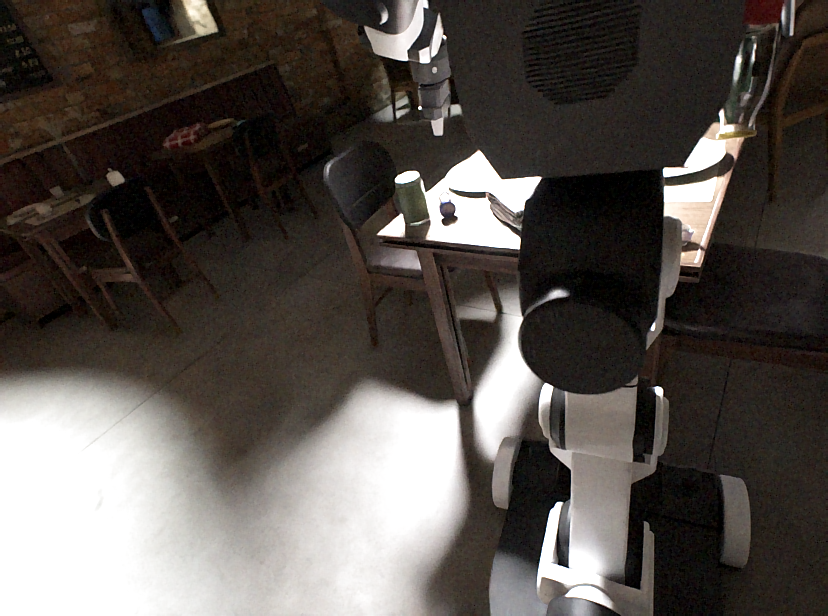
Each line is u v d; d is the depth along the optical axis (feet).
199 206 12.382
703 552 3.272
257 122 10.188
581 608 2.658
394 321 7.459
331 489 5.160
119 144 12.585
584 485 2.857
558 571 2.900
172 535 5.183
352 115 19.693
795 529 3.738
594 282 1.361
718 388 4.964
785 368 4.959
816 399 4.590
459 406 5.678
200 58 14.326
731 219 7.421
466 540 4.324
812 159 8.291
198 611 4.409
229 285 10.067
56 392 8.268
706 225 3.156
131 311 10.247
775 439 4.366
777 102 6.906
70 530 5.611
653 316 1.406
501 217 3.919
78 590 4.920
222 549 4.884
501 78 1.215
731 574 3.598
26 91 11.086
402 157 14.430
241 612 4.300
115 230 7.812
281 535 4.847
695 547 3.309
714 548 3.275
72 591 4.928
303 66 17.868
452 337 5.020
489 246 3.670
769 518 3.845
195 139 11.010
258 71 15.481
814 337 3.360
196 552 4.932
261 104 15.643
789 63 6.570
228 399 6.899
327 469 5.399
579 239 1.453
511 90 1.229
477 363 6.208
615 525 2.857
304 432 5.970
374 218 11.060
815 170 7.974
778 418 4.526
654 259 1.344
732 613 3.407
